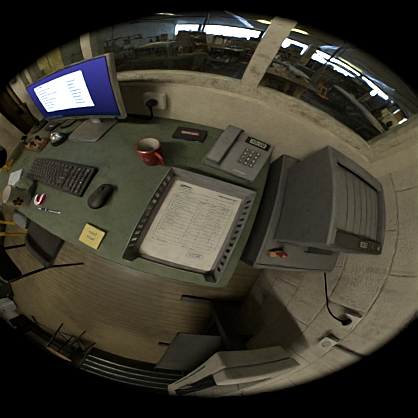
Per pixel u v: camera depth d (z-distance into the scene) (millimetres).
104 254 360
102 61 97
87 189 399
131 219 402
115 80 186
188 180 454
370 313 156
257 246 492
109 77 165
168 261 384
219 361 195
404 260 185
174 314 915
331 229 260
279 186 539
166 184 428
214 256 404
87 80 154
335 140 385
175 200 429
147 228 399
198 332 869
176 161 469
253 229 593
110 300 856
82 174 386
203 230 419
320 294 479
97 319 731
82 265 907
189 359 379
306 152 528
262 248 467
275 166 635
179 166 466
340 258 517
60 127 427
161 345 706
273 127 449
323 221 292
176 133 482
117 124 479
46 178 357
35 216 332
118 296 887
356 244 264
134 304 889
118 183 422
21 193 285
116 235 382
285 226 438
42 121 400
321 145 447
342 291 379
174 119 521
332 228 261
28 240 503
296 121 378
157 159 416
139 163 449
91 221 378
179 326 873
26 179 349
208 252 405
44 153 392
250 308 892
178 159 472
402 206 280
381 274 255
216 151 427
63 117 308
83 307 751
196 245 405
